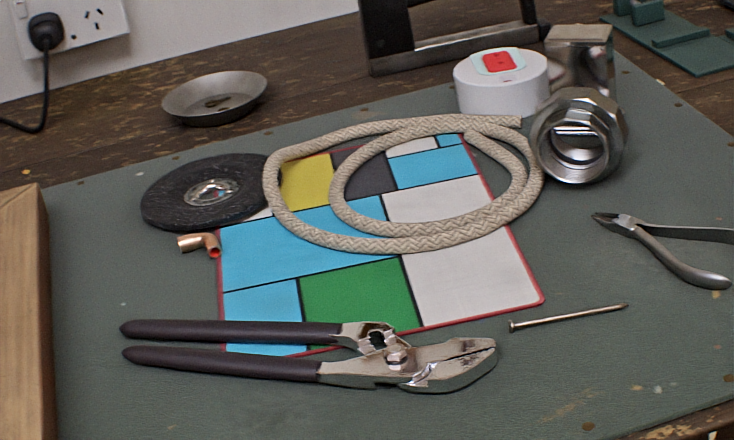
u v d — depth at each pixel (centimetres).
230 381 69.7
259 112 105.8
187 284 80.4
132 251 85.9
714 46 101.8
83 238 89.1
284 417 65.8
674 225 76.7
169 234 87.3
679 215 77.7
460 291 73.8
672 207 78.8
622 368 64.6
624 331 67.5
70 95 118.5
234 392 68.7
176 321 73.8
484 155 90.1
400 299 74.2
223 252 83.2
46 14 114.9
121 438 66.4
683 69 99.1
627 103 94.2
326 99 105.9
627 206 79.9
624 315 68.9
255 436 64.7
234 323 72.5
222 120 103.8
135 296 80.2
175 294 79.5
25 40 116.2
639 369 64.2
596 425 60.8
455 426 62.7
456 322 70.9
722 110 91.4
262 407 67.0
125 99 114.6
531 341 68.3
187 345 73.8
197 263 82.8
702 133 87.6
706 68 97.9
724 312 67.4
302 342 70.9
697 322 67.0
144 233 88.1
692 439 59.6
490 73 95.2
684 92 95.3
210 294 78.8
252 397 67.9
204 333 72.7
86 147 105.7
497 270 75.2
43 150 106.9
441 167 89.1
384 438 62.8
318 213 85.9
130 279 82.3
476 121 92.8
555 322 69.5
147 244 86.5
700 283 69.5
